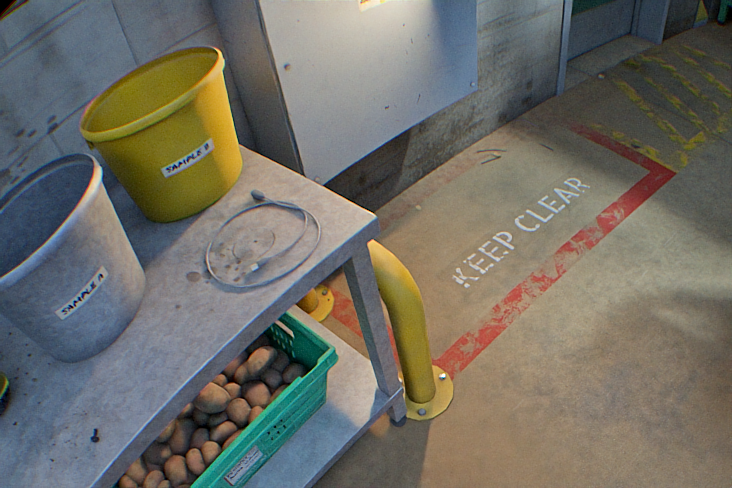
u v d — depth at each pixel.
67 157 0.636
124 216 0.902
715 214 1.808
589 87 2.099
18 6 0.488
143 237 0.874
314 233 0.853
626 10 2.149
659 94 2.102
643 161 1.904
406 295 1.145
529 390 1.545
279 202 0.885
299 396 1.177
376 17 0.986
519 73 1.794
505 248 1.727
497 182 1.844
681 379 1.560
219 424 1.240
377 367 1.254
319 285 1.673
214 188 0.866
